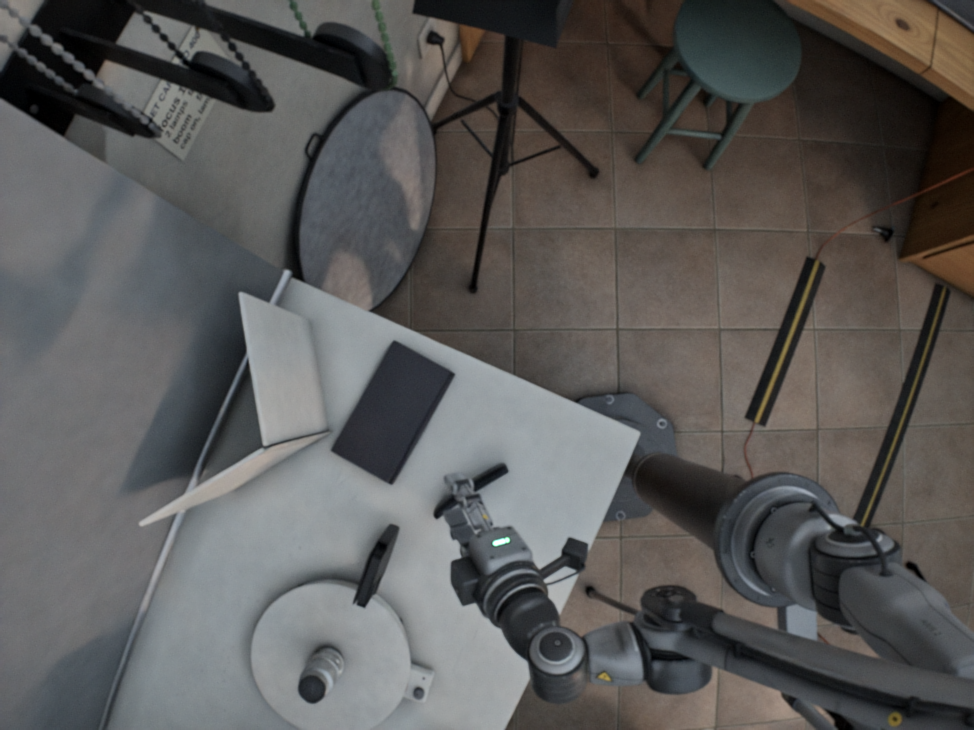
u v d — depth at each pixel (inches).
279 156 35.25
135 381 21.52
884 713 10.19
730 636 13.25
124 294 18.72
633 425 55.54
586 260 60.91
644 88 59.41
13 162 12.12
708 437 59.78
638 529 59.26
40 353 15.81
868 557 17.53
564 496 32.27
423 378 32.01
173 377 24.28
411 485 32.33
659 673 15.94
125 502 24.28
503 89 38.31
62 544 20.48
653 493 37.47
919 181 61.37
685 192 61.31
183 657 31.77
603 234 61.07
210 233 22.37
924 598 14.20
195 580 32.05
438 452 32.43
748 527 23.40
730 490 27.74
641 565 59.04
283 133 34.41
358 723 30.02
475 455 32.42
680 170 61.45
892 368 60.11
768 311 60.53
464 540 23.71
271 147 33.83
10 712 19.32
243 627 31.88
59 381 17.14
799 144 61.69
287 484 32.36
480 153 61.63
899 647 13.32
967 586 58.57
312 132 38.00
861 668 10.10
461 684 31.66
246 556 32.13
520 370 60.26
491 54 62.31
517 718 58.20
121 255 17.72
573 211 61.22
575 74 62.14
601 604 58.82
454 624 31.87
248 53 27.26
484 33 62.47
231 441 32.51
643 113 61.85
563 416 32.53
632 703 58.16
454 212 61.26
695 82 44.28
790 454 59.63
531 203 61.29
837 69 62.19
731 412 59.92
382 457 31.77
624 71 62.15
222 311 26.15
